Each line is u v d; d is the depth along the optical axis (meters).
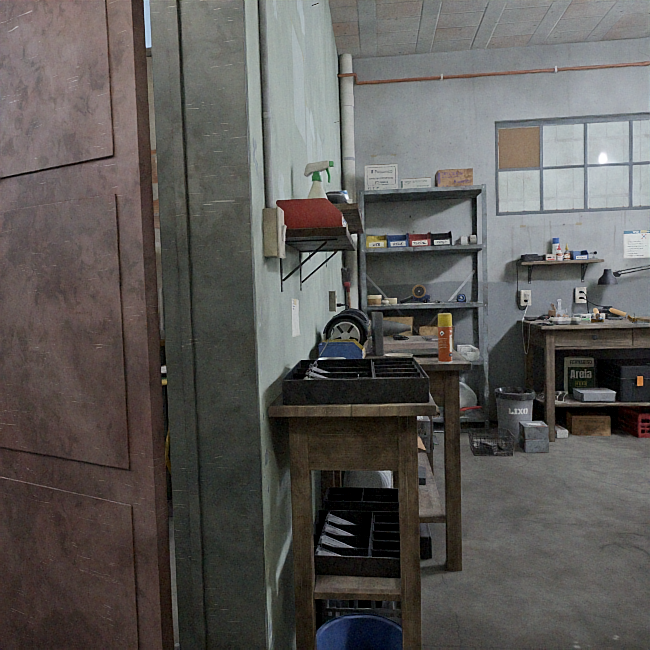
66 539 1.309
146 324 1.147
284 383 1.244
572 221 4.199
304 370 1.512
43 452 1.328
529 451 3.484
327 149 3.091
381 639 1.607
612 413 4.254
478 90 4.211
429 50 4.184
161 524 1.184
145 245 1.143
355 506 1.751
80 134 1.197
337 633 1.610
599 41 4.104
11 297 1.348
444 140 4.258
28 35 1.257
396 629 1.581
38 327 1.307
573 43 4.123
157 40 1.148
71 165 1.223
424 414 1.208
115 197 1.161
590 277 4.210
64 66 1.207
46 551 1.348
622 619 1.740
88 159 1.191
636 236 4.159
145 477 1.177
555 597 1.873
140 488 1.186
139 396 1.170
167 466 2.651
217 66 1.139
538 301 4.260
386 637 1.600
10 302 1.351
